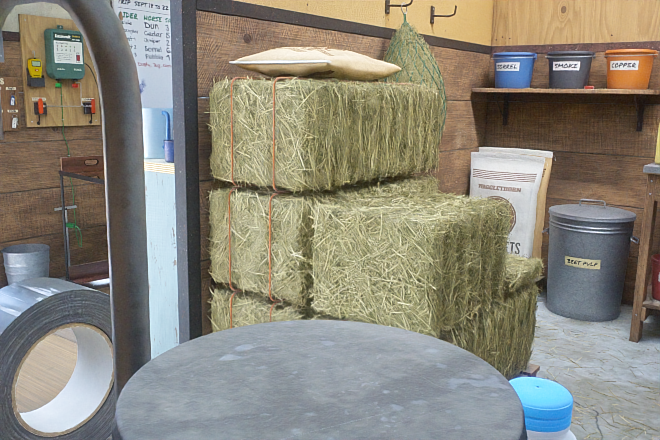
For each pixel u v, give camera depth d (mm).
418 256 1758
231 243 2183
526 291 2352
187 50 2122
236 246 2174
